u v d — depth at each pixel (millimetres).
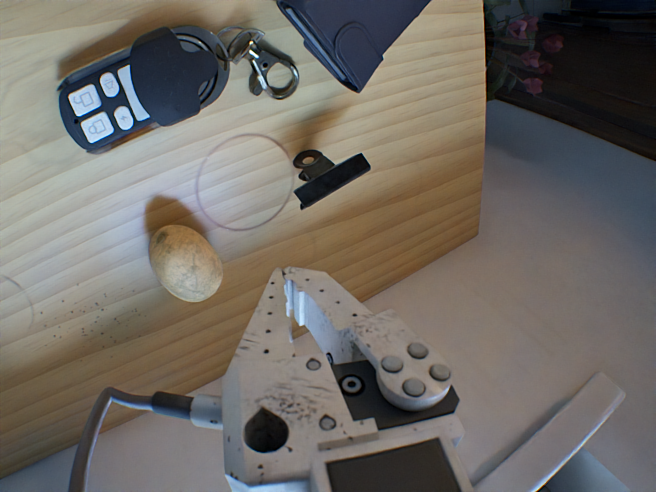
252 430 98
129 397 114
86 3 153
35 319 222
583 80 734
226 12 191
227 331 311
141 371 289
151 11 172
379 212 324
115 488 260
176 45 171
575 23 1371
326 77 240
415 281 387
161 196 229
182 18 182
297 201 280
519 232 410
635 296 302
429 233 371
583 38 1077
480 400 273
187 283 214
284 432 99
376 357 109
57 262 214
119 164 206
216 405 111
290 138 251
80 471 83
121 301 250
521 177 493
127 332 265
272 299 149
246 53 193
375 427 93
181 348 297
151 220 233
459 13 258
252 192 258
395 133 290
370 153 288
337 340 132
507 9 1264
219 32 192
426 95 285
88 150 183
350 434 91
